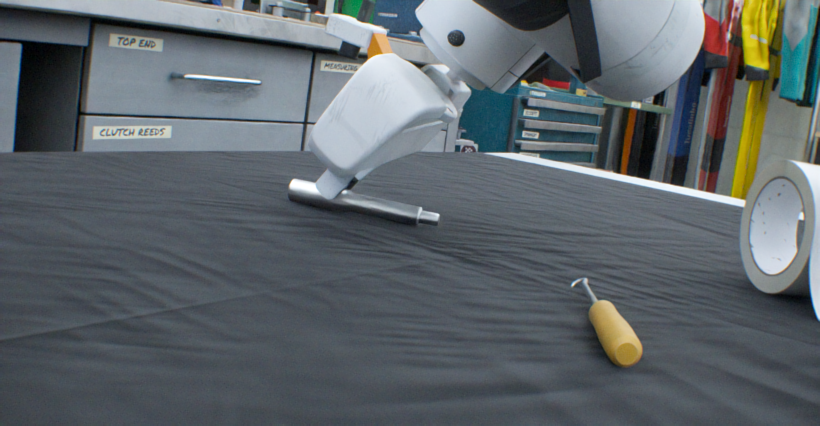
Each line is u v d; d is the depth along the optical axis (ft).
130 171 2.265
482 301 1.426
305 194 2.081
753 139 12.420
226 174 2.460
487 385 1.024
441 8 1.810
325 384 0.952
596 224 2.519
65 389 0.816
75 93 3.582
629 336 1.139
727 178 13.836
